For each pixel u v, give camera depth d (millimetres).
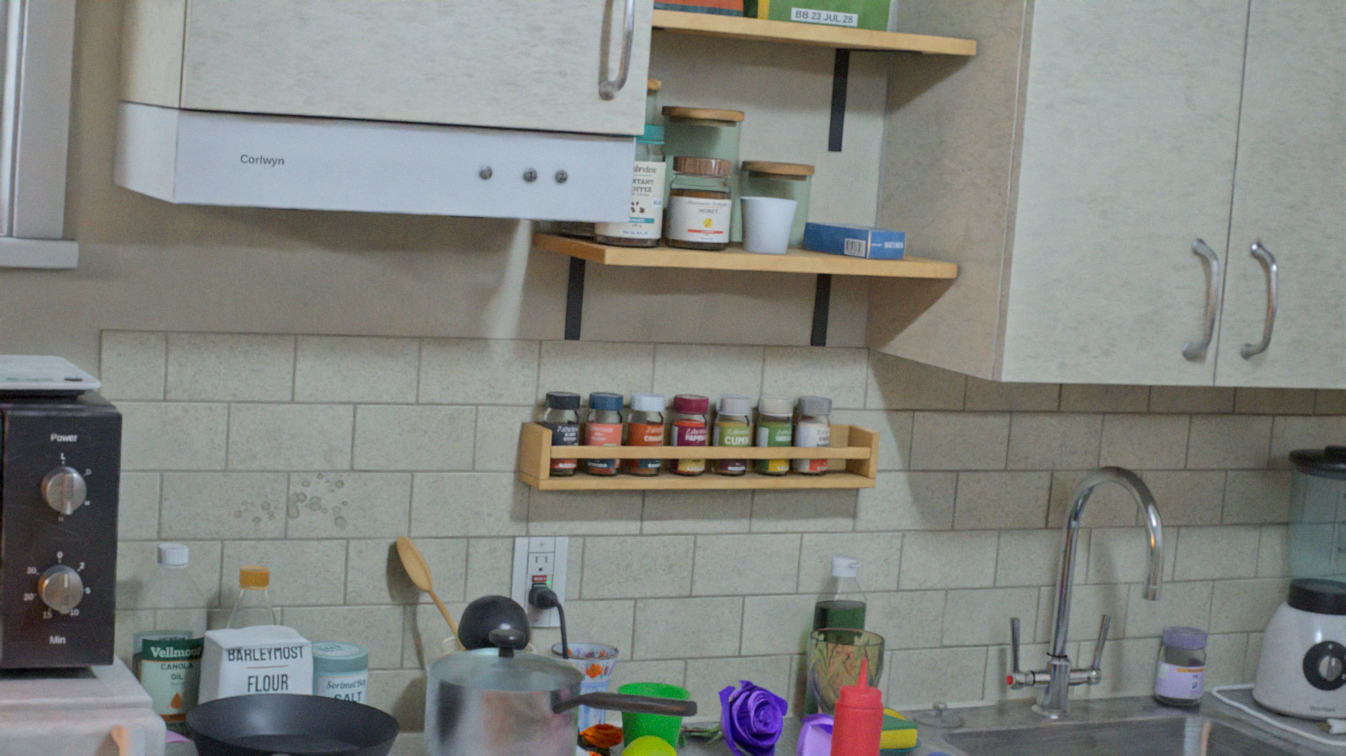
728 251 2682
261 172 2315
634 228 2601
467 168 2408
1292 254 2863
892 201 2930
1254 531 3309
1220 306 2827
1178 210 2777
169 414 2612
